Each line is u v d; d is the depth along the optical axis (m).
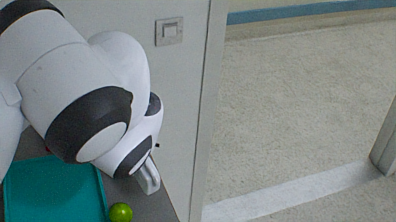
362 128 2.714
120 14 1.175
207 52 1.363
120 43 0.570
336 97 2.927
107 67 0.545
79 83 0.465
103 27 1.181
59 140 0.458
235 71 3.052
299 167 2.434
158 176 1.024
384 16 3.762
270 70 3.094
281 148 2.534
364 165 2.475
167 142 1.566
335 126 2.709
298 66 3.159
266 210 2.199
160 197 1.103
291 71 3.105
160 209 1.076
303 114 2.771
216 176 2.345
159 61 1.326
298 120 2.725
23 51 0.470
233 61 3.139
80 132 0.452
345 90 2.993
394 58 3.366
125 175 0.871
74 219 1.027
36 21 0.487
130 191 1.109
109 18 1.170
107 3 1.139
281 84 2.984
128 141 0.853
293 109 2.799
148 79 0.617
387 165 2.388
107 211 1.034
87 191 1.093
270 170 2.404
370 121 2.770
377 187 2.357
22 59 0.468
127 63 0.564
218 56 1.389
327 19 3.530
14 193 1.064
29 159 1.131
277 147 2.538
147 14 1.206
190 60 1.368
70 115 0.451
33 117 0.472
